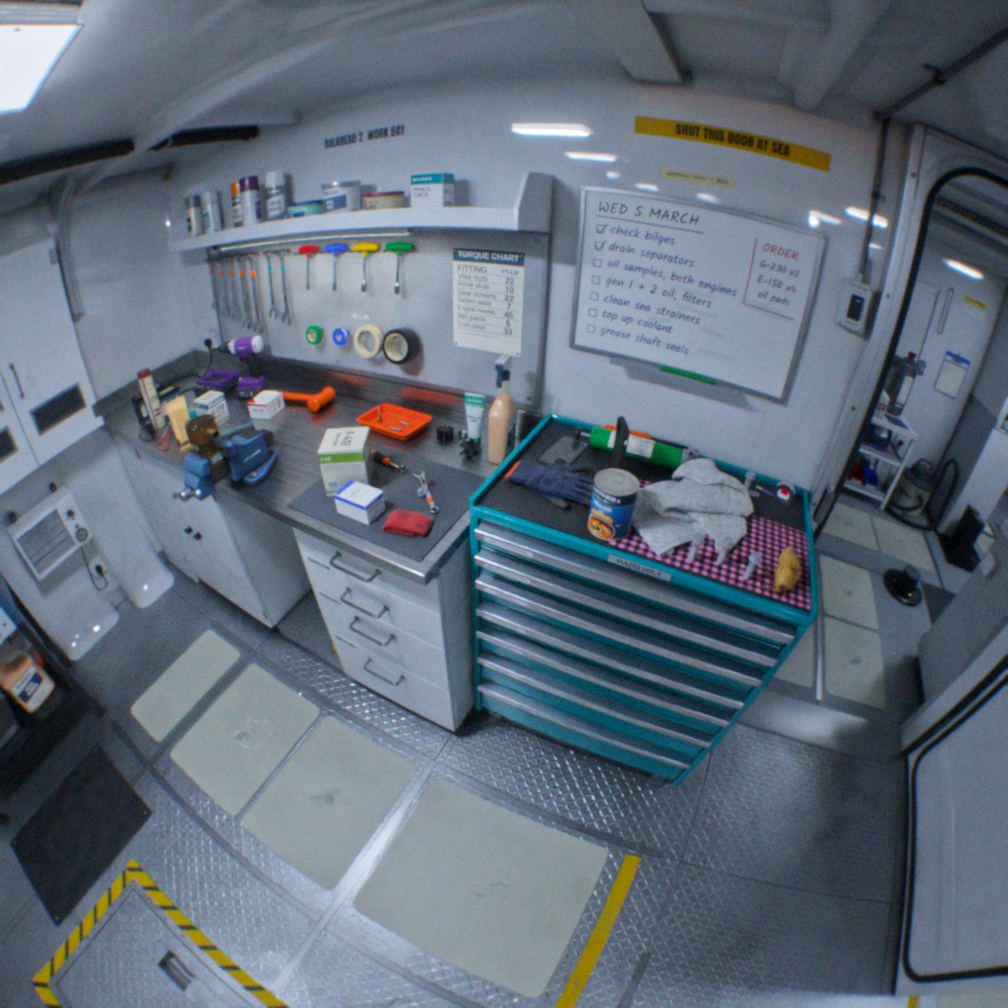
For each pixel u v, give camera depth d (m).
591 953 0.961
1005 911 0.467
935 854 0.859
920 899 0.797
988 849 0.648
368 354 1.399
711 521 0.941
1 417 0.978
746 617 0.822
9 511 1.242
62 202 0.929
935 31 0.191
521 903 1.101
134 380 1.685
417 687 1.416
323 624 1.848
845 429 0.907
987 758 0.848
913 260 0.646
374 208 1.015
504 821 1.324
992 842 0.648
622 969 0.911
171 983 0.705
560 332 1.176
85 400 1.298
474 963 0.940
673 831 1.271
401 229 1.005
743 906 1.022
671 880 1.134
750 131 0.677
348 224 1.020
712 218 0.832
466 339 1.289
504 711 1.500
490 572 1.123
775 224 0.769
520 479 1.052
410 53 0.659
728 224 0.824
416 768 1.465
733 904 1.034
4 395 0.968
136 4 0.226
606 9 0.376
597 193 0.912
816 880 1.036
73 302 1.229
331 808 1.314
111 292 1.420
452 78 0.841
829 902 0.959
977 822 0.752
